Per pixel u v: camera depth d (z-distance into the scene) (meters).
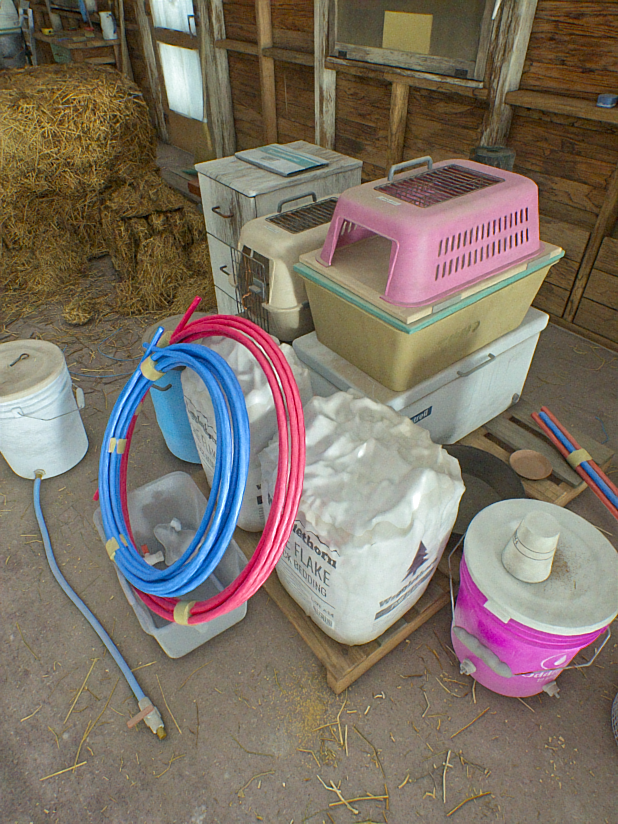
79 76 2.702
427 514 1.053
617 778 1.149
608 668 1.319
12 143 2.668
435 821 1.097
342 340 1.507
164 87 4.623
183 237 2.731
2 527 1.681
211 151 4.056
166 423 1.757
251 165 1.917
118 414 1.428
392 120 2.784
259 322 1.808
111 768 1.180
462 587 1.184
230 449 1.090
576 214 2.309
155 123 5.243
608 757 1.178
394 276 1.264
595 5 1.956
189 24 3.816
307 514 1.067
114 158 2.878
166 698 1.286
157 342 1.367
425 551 1.123
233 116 4.106
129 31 4.899
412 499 1.036
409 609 1.368
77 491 1.786
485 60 2.266
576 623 1.010
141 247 2.605
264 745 1.206
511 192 1.334
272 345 1.156
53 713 1.267
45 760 1.195
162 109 4.800
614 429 1.961
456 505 1.145
